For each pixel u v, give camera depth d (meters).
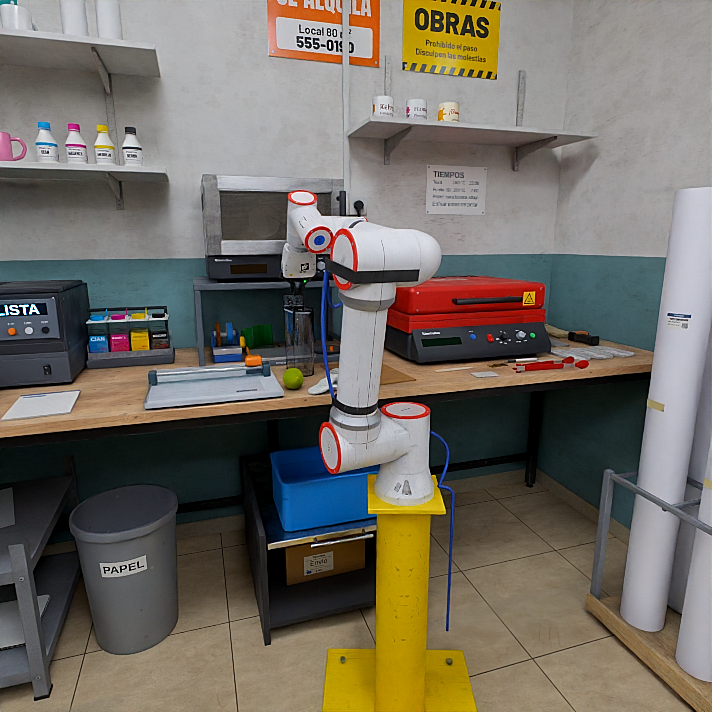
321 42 1.961
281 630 1.696
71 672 1.534
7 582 1.351
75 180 1.816
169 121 1.866
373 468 1.754
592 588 1.732
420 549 1.215
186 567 2.026
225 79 1.892
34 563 1.420
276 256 1.685
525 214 2.397
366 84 2.050
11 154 1.573
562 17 2.244
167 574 1.625
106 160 1.651
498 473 2.669
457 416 2.522
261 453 2.143
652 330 1.973
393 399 1.527
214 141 1.926
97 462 2.045
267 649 1.618
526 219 2.404
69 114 1.768
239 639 1.659
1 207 1.766
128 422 1.274
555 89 2.307
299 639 1.658
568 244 2.382
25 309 1.436
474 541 2.194
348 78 2.009
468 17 2.112
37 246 1.823
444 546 2.159
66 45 1.511
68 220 1.835
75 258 1.868
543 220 2.433
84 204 1.840
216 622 1.733
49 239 1.830
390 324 1.897
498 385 1.590
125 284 1.937
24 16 1.517
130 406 1.325
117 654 1.593
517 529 2.284
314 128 2.026
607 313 2.184
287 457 1.813
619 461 2.178
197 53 1.847
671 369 1.446
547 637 1.663
